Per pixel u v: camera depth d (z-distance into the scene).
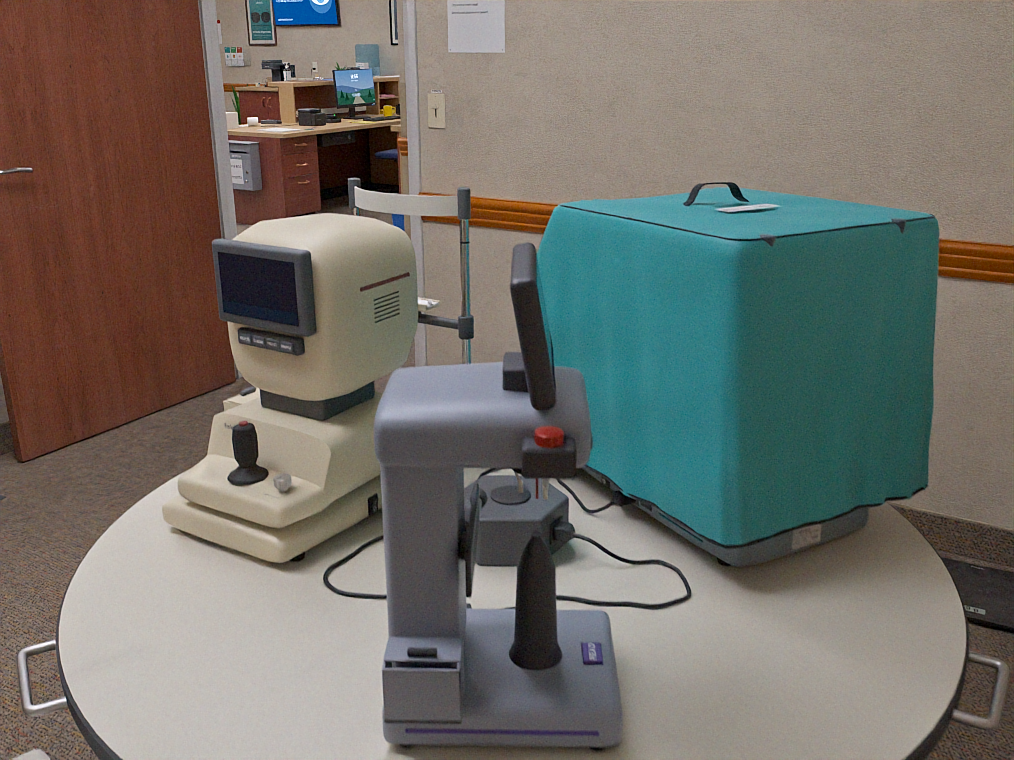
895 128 2.628
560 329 1.566
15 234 3.321
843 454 1.337
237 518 1.414
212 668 1.164
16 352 3.397
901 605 1.286
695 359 1.282
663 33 2.884
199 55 3.846
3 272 3.307
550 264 1.566
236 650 1.198
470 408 0.926
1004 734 2.119
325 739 1.045
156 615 1.272
